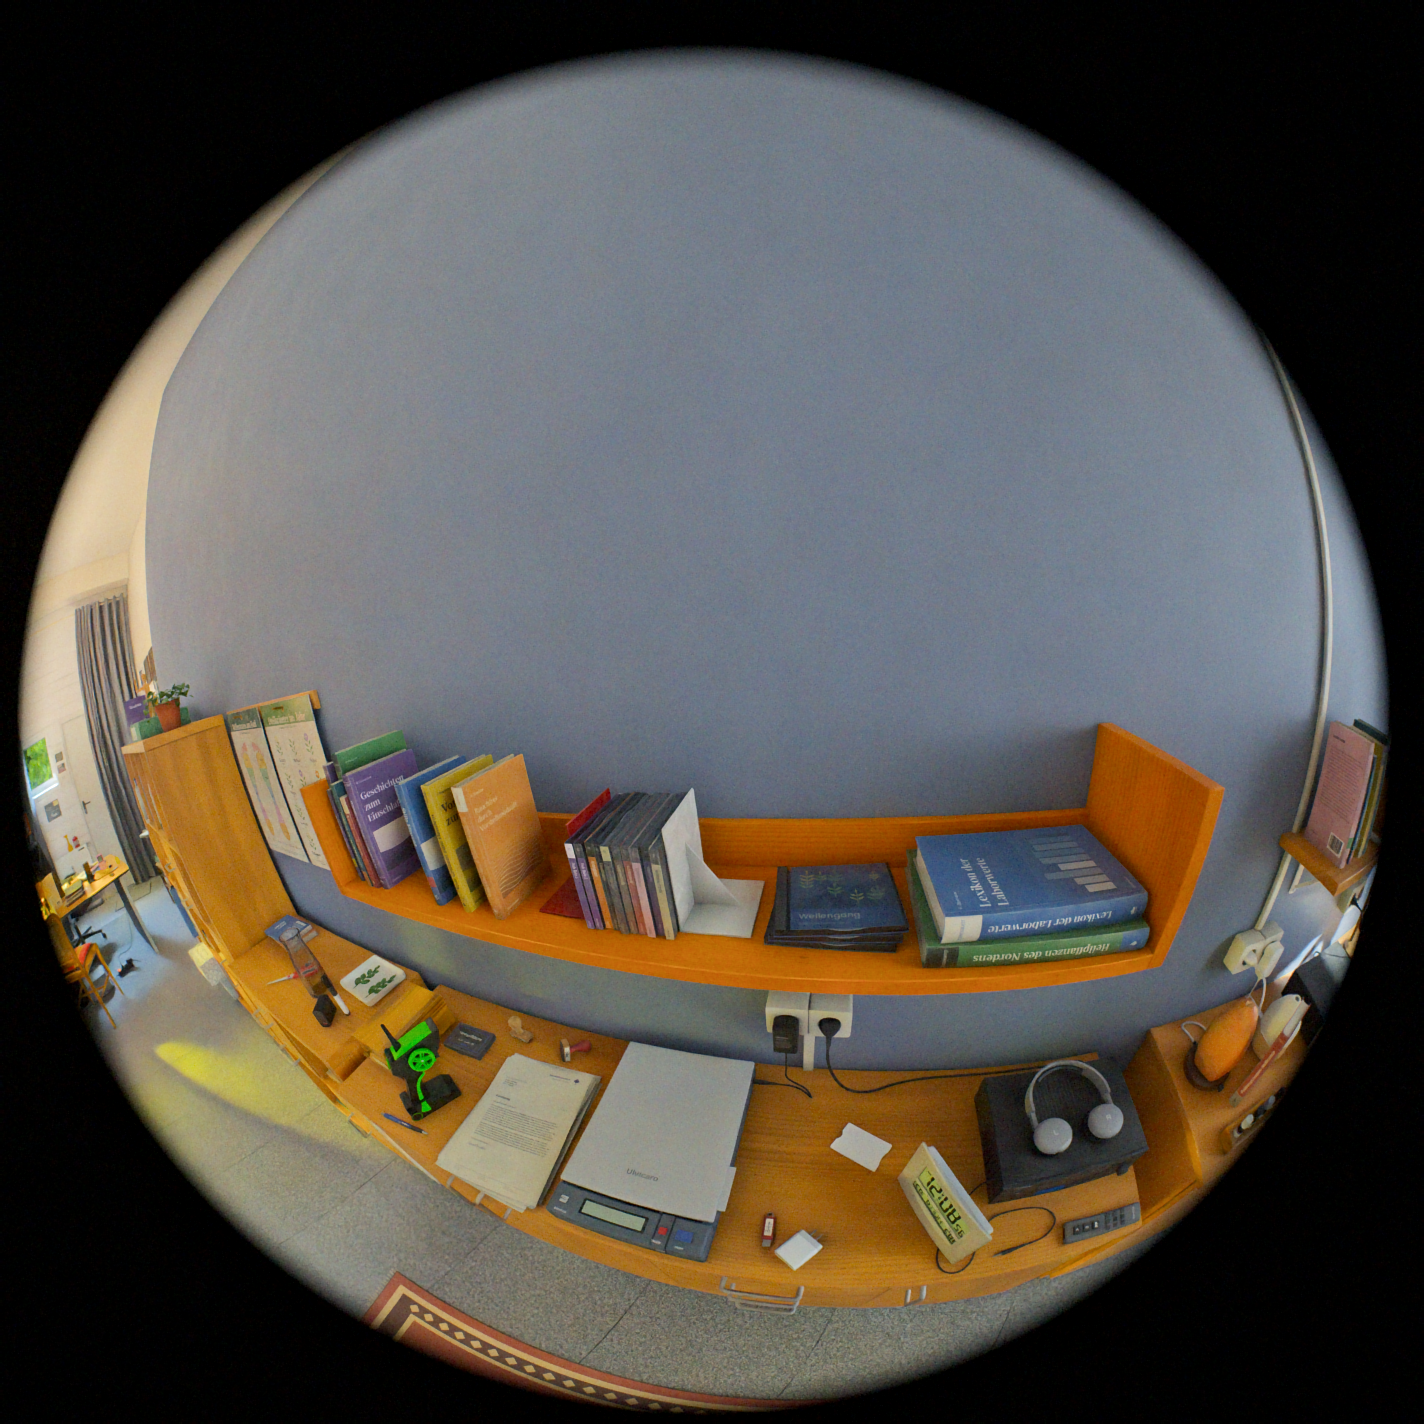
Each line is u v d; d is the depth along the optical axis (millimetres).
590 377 485
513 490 560
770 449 464
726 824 602
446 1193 870
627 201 378
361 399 580
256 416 674
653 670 584
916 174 269
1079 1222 253
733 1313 544
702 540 517
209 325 664
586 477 529
